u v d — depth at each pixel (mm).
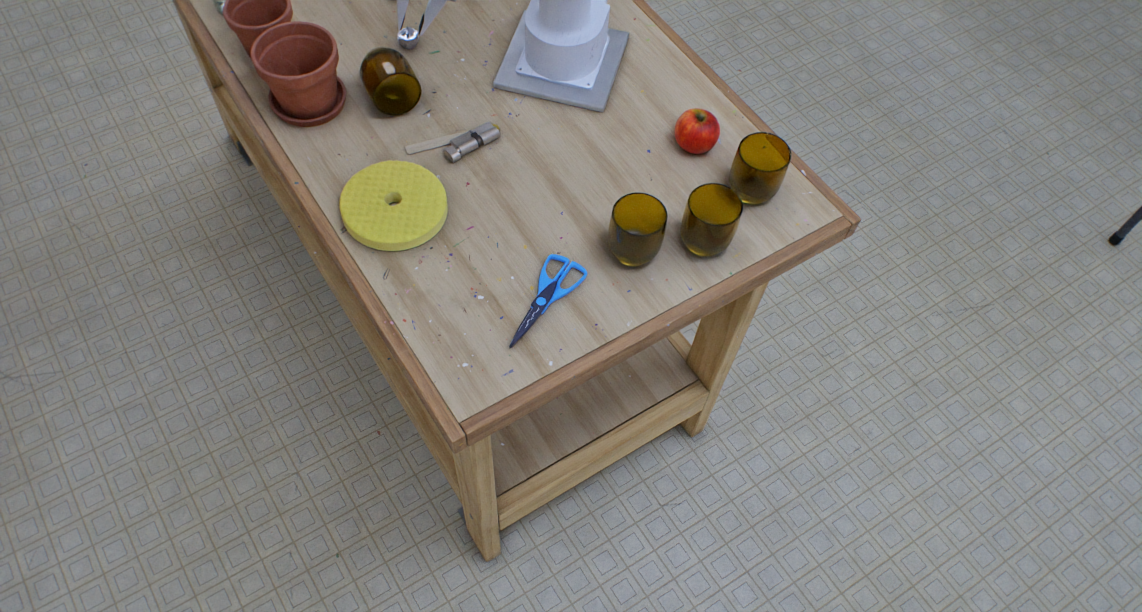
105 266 2183
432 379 1108
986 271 2323
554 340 1148
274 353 2083
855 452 2032
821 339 2187
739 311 1544
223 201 2306
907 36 2787
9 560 1802
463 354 1130
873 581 1879
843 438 2049
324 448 1966
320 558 1840
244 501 1895
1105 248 2386
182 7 1435
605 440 1741
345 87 1361
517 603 1814
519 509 1687
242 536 1855
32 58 2537
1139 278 2340
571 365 1129
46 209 2263
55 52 2555
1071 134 2604
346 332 2123
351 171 1276
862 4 2856
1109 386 2161
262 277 2191
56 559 1809
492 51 1421
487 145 1317
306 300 2164
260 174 2141
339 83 1346
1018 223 2414
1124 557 1936
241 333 2106
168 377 2036
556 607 1814
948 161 2519
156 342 2082
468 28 1445
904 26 2812
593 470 1771
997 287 2298
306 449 1963
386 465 1953
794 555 1899
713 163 1323
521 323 1152
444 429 1074
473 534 1815
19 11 2634
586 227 1248
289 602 1791
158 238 2235
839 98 2627
